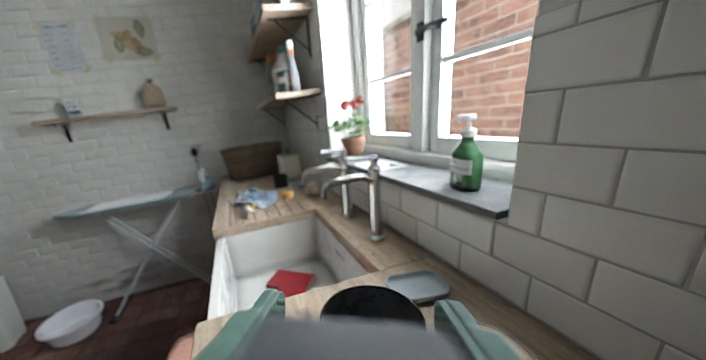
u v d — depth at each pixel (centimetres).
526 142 42.5
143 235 223.4
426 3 75.4
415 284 58.9
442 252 66.7
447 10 73.2
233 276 114.0
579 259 38.6
